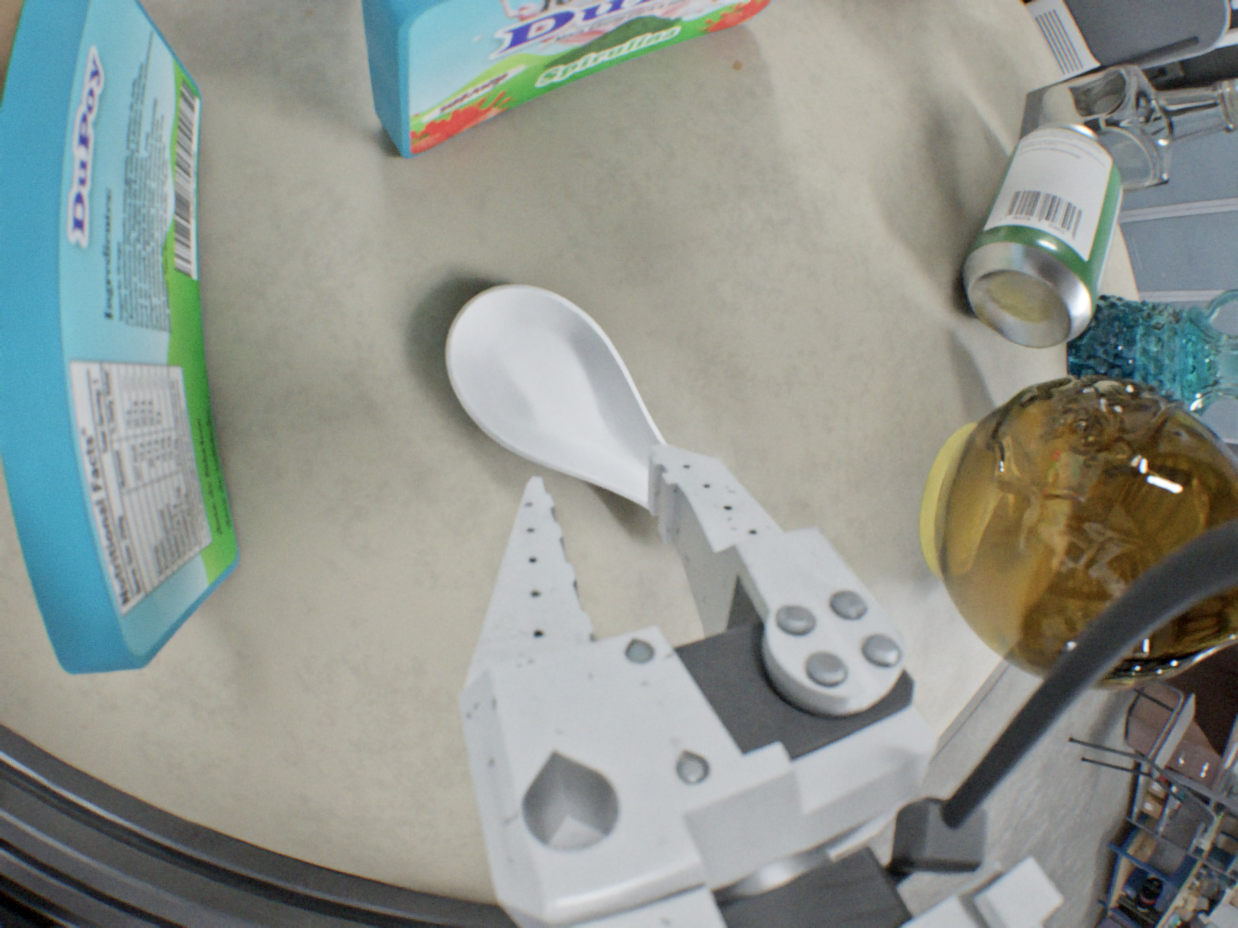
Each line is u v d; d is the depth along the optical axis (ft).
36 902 0.353
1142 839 10.190
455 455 0.551
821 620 0.266
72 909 0.313
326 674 0.531
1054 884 8.439
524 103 0.519
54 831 0.322
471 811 0.608
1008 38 0.773
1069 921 10.933
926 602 0.828
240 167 0.432
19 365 0.202
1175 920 9.174
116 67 0.229
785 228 0.643
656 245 0.591
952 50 0.717
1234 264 3.262
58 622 0.226
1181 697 5.258
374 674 0.549
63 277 0.212
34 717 0.398
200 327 0.434
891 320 0.720
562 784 0.240
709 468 0.451
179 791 0.476
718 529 0.376
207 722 0.486
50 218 0.197
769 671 0.264
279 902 0.454
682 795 0.203
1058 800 6.893
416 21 0.265
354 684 0.543
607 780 0.212
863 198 0.680
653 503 0.482
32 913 0.341
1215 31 0.866
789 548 0.311
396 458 0.531
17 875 0.285
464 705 0.255
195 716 0.480
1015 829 6.344
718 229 0.613
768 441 0.673
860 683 0.233
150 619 0.284
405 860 0.587
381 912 0.528
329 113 0.453
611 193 0.566
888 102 0.678
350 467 0.516
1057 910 9.506
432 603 0.562
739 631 0.292
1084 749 6.865
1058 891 8.842
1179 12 0.930
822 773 0.223
